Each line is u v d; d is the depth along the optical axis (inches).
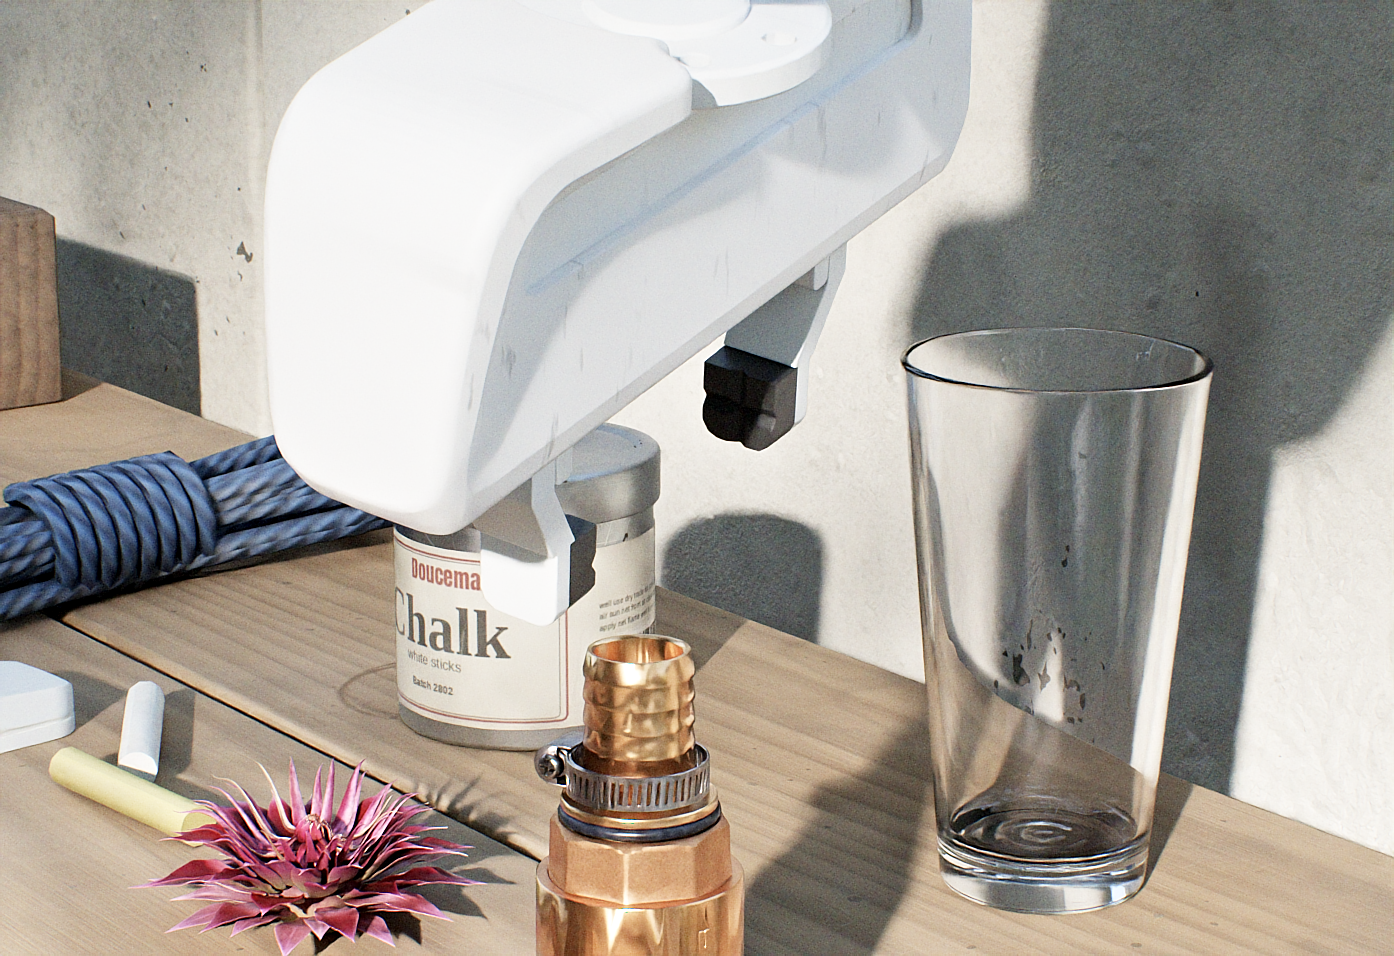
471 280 21.64
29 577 46.32
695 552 53.94
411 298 21.87
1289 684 43.66
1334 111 41.54
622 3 24.29
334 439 22.63
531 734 41.01
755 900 36.29
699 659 44.95
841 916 35.84
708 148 24.48
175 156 65.58
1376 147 41.08
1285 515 43.26
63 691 41.62
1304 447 42.81
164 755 41.03
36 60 69.86
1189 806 39.26
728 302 25.26
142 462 48.04
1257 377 43.29
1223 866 37.33
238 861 34.79
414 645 41.41
